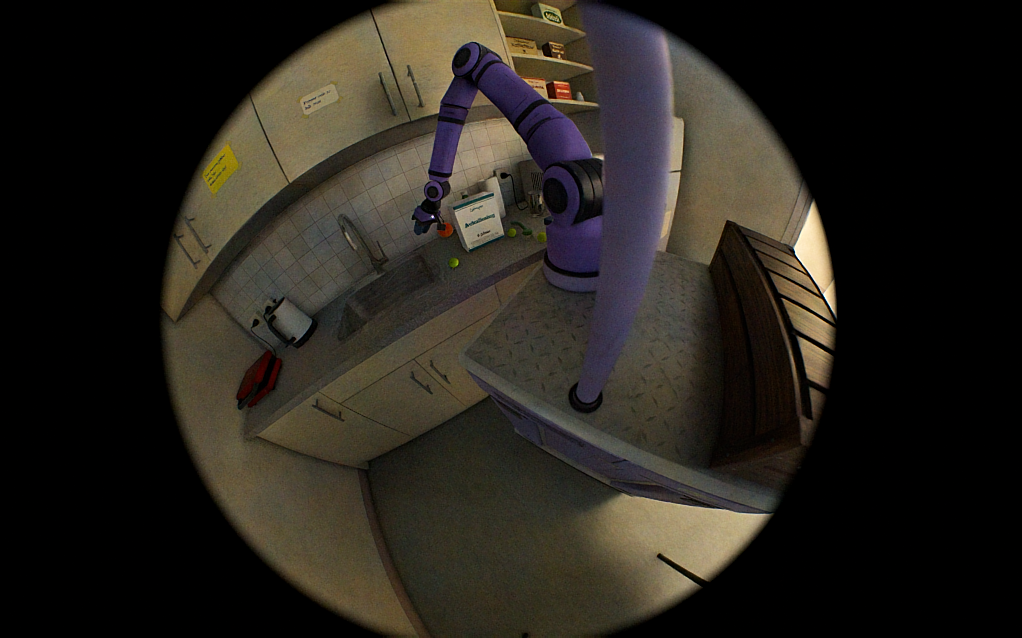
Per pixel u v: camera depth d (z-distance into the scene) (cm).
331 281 83.3
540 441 73.3
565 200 29.7
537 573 48.5
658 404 21.8
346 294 86.6
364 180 66.3
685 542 34.4
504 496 82.6
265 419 40.5
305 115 23.3
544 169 31.8
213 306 40.4
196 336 27.2
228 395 37.4
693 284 33.7
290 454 56.5
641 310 33.5
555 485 81.2
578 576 42.6
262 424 40.2
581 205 28.8
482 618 30.3
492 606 36.2
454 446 108.5
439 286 64.5
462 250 80.6
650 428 20.1
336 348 56.2
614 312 11.3
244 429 38.4
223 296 45.3
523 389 29.6
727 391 16.9
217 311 42.8
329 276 81.4
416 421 94.6
